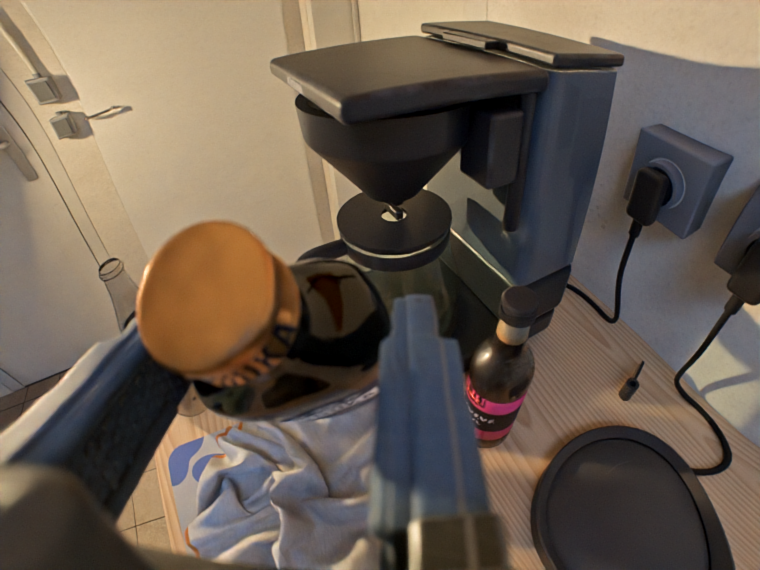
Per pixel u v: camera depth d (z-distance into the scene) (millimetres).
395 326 92
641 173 296
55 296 1342
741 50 241
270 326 69
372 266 343
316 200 1703
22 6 825
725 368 335
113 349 87
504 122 241
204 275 70
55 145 1039
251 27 1120
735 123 259
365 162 257
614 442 339
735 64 246
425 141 246
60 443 59
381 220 356
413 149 248
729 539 269
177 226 1446
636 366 418
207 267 70
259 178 1495
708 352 352
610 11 316
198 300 68
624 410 379
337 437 387
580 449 343
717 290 324
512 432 380
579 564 261
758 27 231
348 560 280
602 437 345
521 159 274
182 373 65
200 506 318
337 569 276
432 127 241
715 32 249
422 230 341
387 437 62
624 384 384
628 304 457
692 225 303
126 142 1154
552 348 453
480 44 263
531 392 413
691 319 366
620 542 267
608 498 299
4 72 875
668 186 291
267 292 68
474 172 279
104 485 70
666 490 292
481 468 54
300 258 345
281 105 1353
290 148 1478
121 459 78
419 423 63
